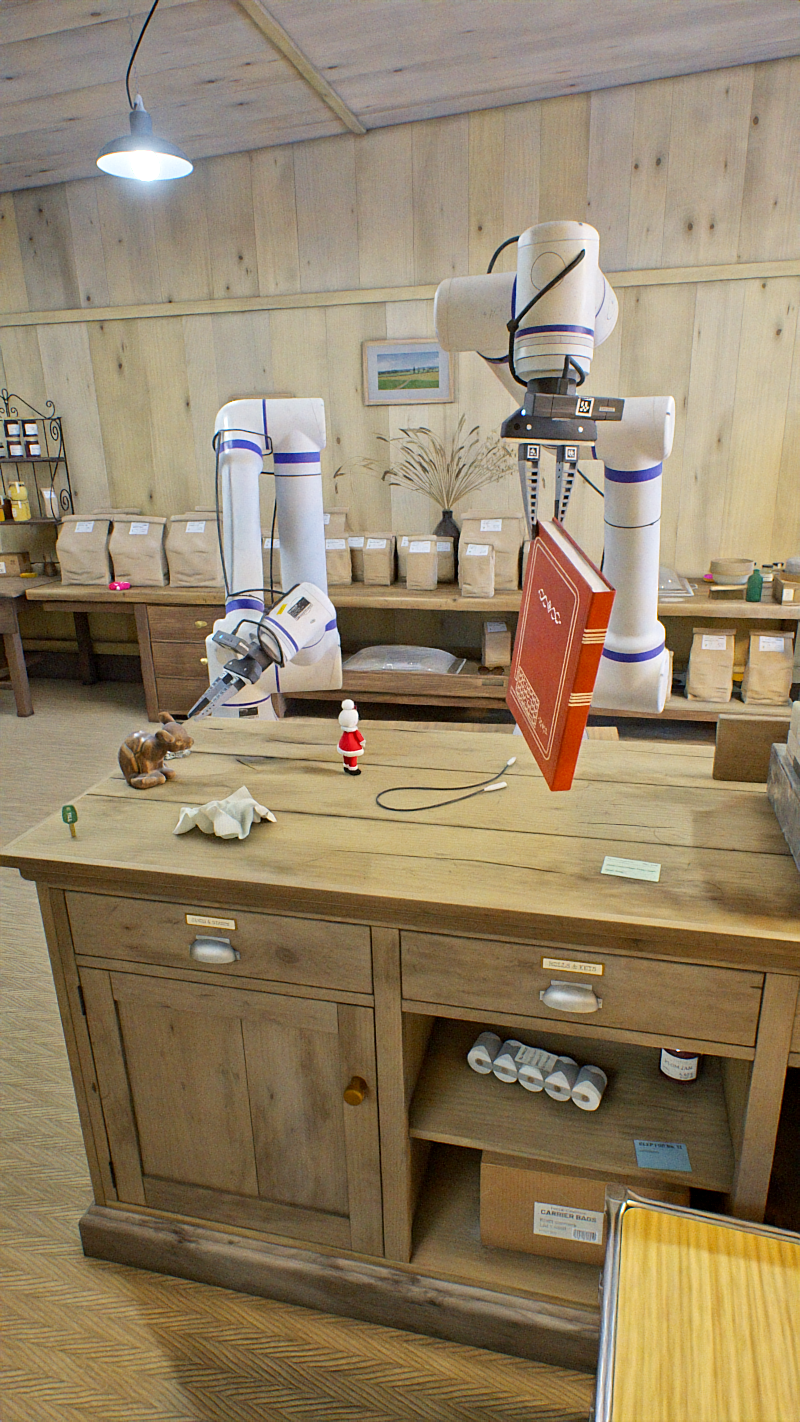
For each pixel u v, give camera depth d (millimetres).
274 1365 1473
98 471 5231
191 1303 1582
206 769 1714
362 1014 1350
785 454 4284
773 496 4360
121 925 1411
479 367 4503
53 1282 1629
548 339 1014
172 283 4752
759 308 4109
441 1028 1681
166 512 5209
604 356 4341
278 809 1522
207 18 3070
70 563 4806
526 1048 1548
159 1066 1510
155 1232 1618
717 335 4188
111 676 5654
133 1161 1595
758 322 4128
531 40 3430
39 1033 2315
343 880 1275
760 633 4017
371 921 1286
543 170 4142
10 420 4975
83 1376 1464
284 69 3527
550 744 1107
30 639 5699
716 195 4003
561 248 990
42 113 3785
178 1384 1447
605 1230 1462
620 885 1241
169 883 1320
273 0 2981
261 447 2012
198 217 4604
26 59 3276
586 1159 1373
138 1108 1558
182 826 1432
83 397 5099
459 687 4336
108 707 5118
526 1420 1382
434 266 4398
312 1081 1433
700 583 4395
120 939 1421
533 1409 1397
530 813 1480
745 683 4075
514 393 1412
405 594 4307
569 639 1018
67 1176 1862
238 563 1878
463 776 1646
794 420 4226
